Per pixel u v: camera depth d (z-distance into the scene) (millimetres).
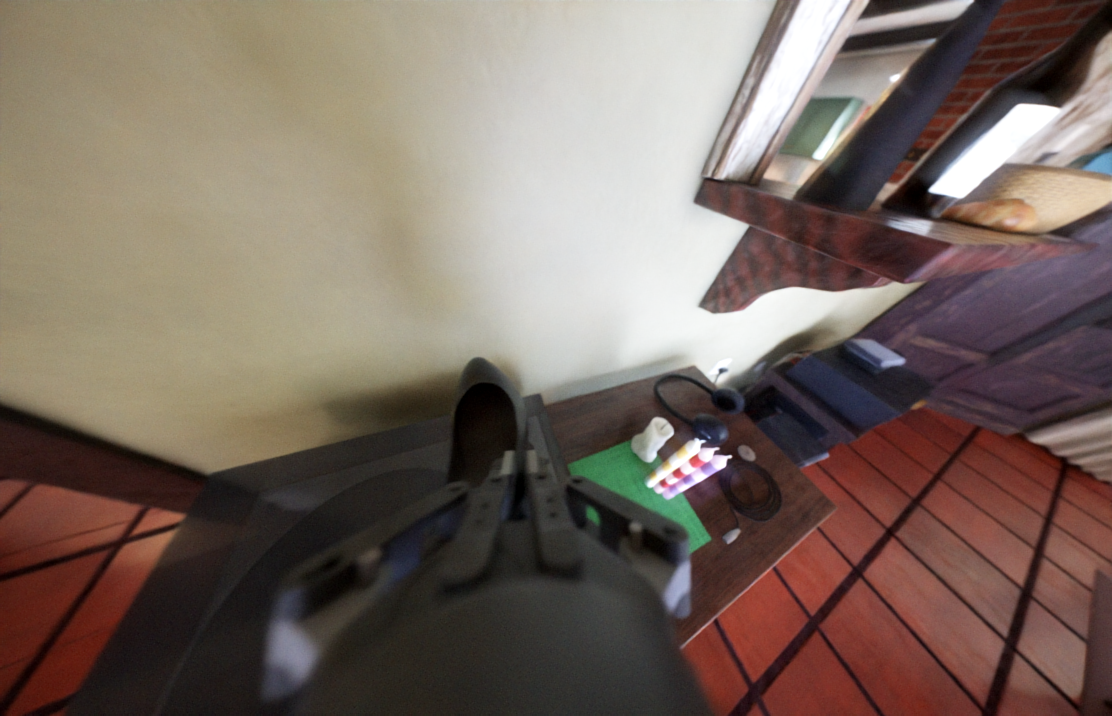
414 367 420
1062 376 1422
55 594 651
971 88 1698
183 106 174
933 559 1038
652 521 88
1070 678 825
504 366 510
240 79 175
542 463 148
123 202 192
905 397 900
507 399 278
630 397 655
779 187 481
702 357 921
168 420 322
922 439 1552
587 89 253
